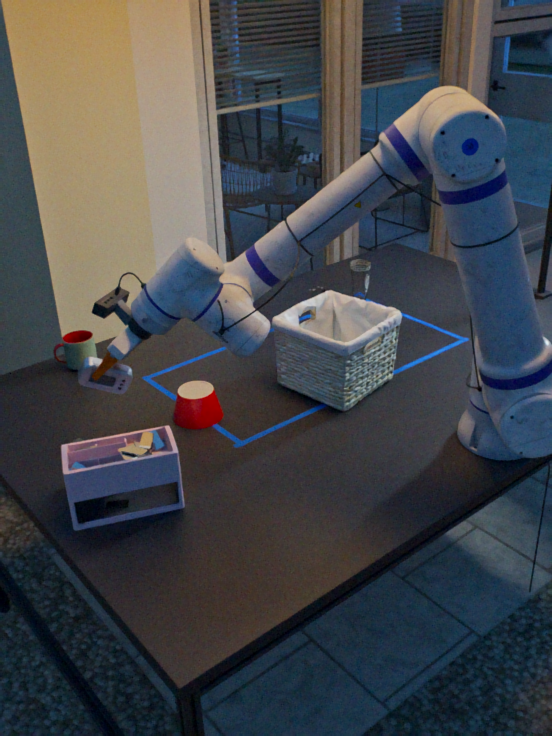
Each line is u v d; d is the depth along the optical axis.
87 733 2.162
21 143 2.297
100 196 2.468
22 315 2.819
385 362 2.140
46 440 1.988
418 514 1.685
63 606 2.588
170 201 2.640
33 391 2.216
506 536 2.814
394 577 2.647
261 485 1.794
